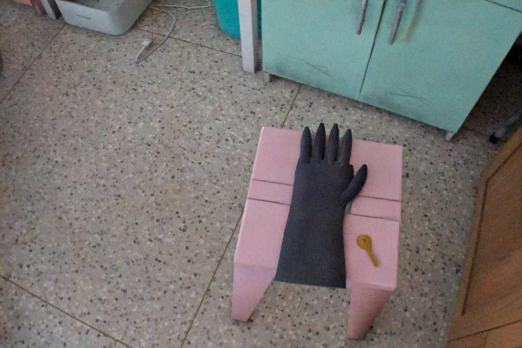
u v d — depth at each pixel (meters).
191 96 1.406
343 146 0.771
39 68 1.489
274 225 0.712
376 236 0.700
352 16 1.032
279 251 0.690
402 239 1.161
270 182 0.754
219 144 1.315
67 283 1.108
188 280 1.115
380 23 1.015
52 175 1.270
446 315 1.056
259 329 1.052
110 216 1.204
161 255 1.148
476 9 0.867
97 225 1.191
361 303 0.768
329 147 0.771
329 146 0.772
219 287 1.105
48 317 1.061
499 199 0.974
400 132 1.330
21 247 1.157
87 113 1.382
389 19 0.993
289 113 1.368
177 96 1.408
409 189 1.234
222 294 1.096
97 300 1.087
